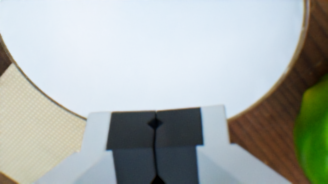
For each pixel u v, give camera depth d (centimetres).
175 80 21.6
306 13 17.2
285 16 18.8
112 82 21.7
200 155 12.7
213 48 21.8
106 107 20.9
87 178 12.5
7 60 28.5
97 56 22.2
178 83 21.5
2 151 29.1
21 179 29.6
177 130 13.4
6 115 28.0
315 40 25.0
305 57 25.5
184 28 23.0
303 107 23.3
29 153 28.8
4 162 29.4
